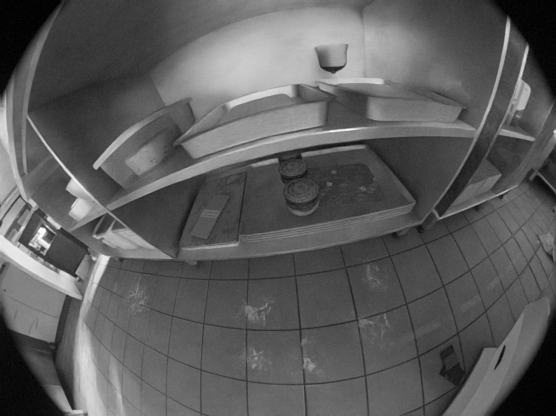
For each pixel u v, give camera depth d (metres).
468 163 0.201
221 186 0.690
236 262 0.617
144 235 0.379
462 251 0.345
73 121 0.130
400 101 0.138
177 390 0.247
